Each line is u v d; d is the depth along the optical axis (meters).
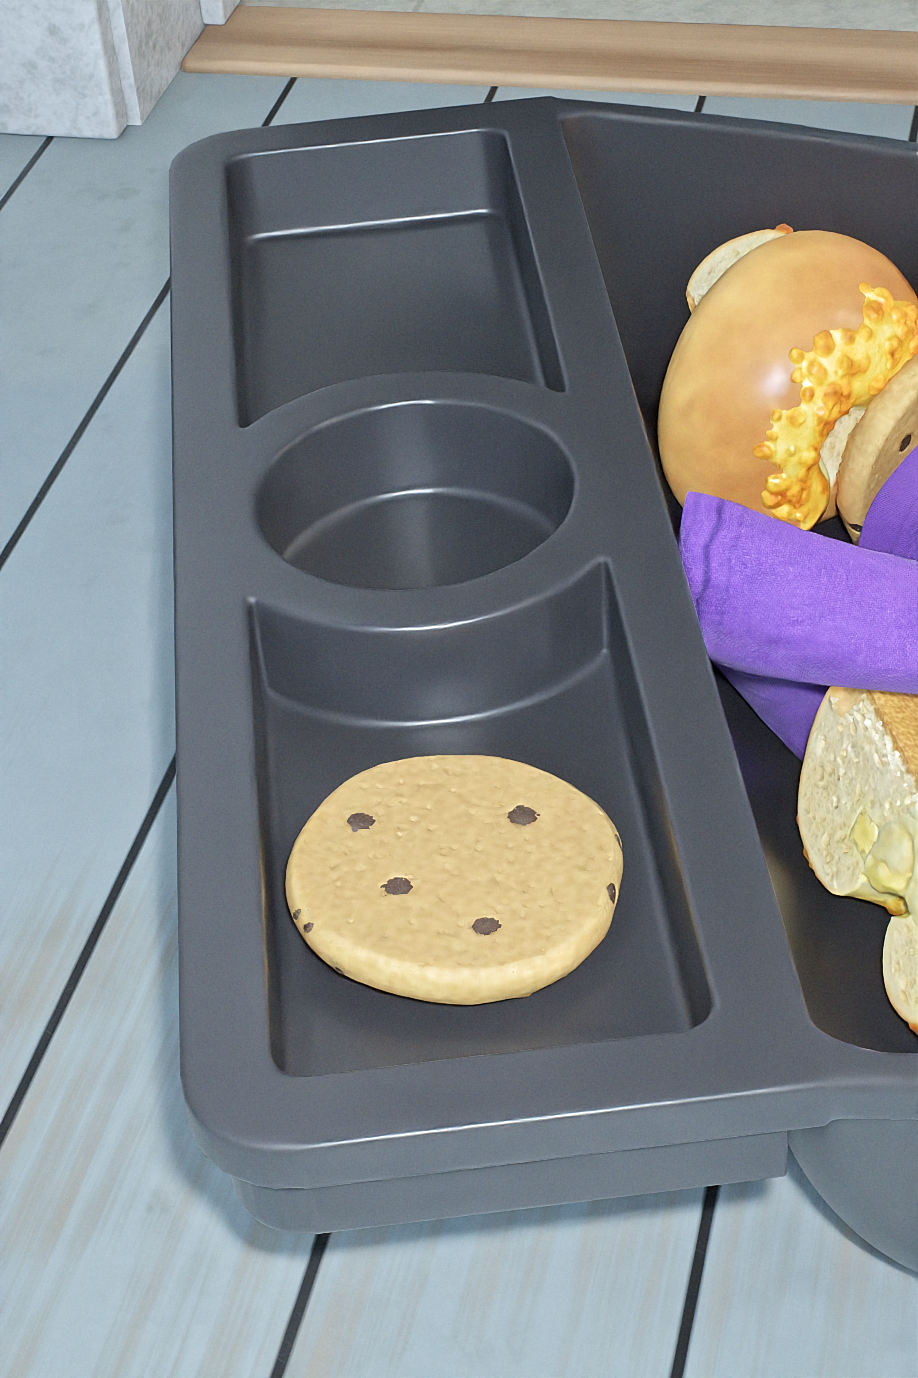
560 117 0.757
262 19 1.079
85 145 1.009
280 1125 0.456
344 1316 0.559
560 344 0.656
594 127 0.766
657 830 0.538
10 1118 0.611
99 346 0.888
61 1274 0.573
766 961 0.479
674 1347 0.547
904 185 0.787
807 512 0.724
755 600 0.591
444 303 0.733
